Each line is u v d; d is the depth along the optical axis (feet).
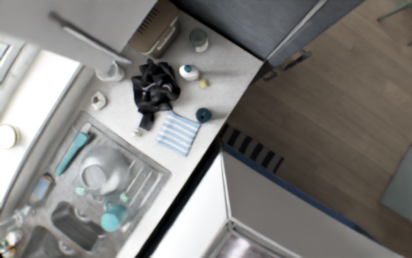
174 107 3.258
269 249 1.292
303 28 2.014
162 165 3.187
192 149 3.206
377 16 6.459
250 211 1.588
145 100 3.061
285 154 6.118
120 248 3.068
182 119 3.213
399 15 6.463
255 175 3.269
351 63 6.333
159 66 3.181
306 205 3.342
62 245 3.627
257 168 5.342
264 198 2.224
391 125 6.173
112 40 1.351
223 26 3.147
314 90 6.268
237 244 3.593
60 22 0.776
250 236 1.302
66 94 2.949
